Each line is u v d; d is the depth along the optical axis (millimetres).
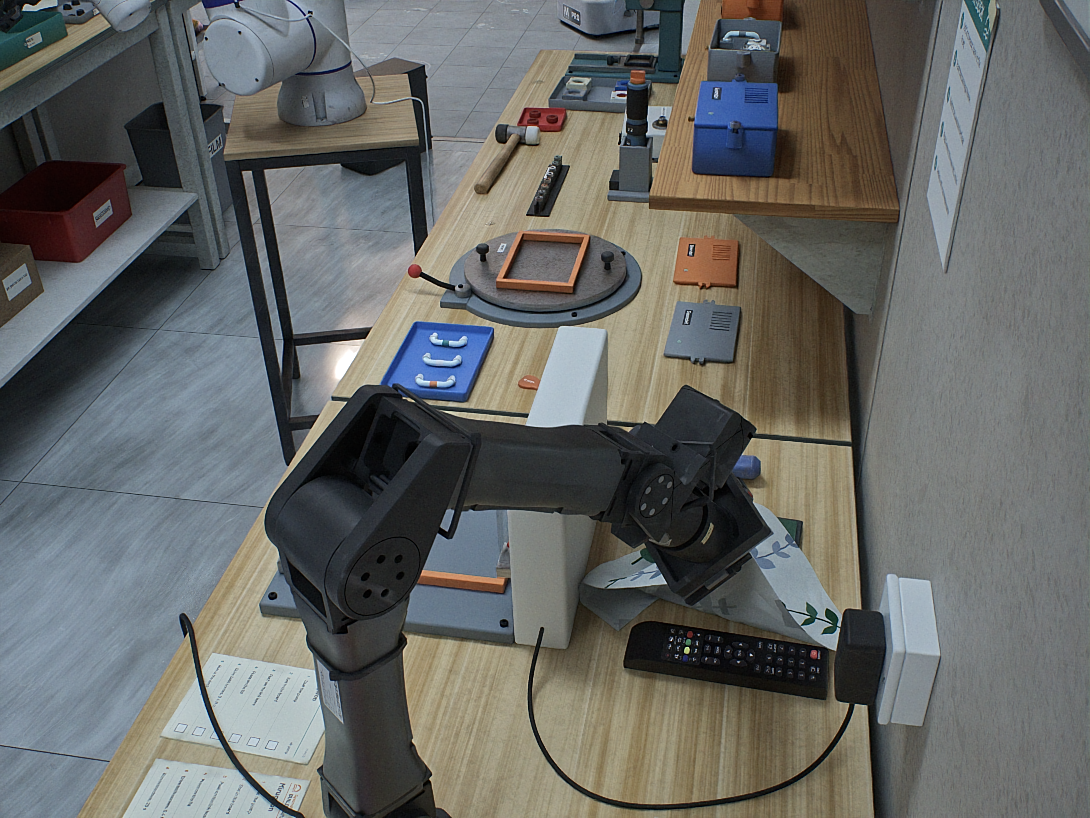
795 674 1058
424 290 1730
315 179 4333
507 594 1160
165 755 1022
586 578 1141
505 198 2002
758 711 1049
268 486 2781
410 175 2455
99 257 3210
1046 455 589
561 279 1696
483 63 5443
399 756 780
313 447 697
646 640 1097
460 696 1071
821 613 1150
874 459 1279
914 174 1159
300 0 2343
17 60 2762
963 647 744
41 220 3110
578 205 1972
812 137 1418
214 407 3070
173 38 3369
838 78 1597
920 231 1085
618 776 993
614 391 1492
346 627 684
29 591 2492
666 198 1283
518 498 748
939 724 799
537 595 1077
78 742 2149
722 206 1277
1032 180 669
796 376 1512
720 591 1128
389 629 711
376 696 736
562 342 1196
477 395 1491
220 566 2546
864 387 1439
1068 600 531
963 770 714
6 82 2644
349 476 728
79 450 2920
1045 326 612
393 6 6298
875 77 1598
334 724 760
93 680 2276
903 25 1361
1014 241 700
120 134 4181
